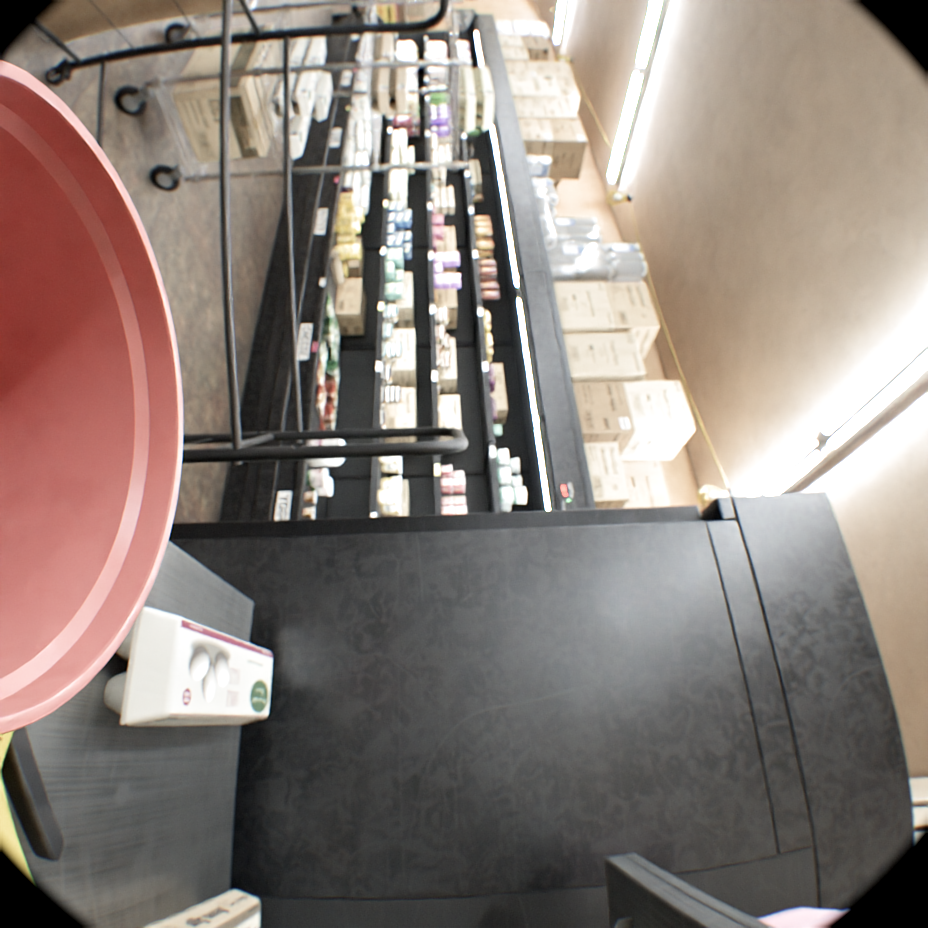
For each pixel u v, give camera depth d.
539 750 0.797
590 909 0.686
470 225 4.409
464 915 0.683
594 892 0.697
